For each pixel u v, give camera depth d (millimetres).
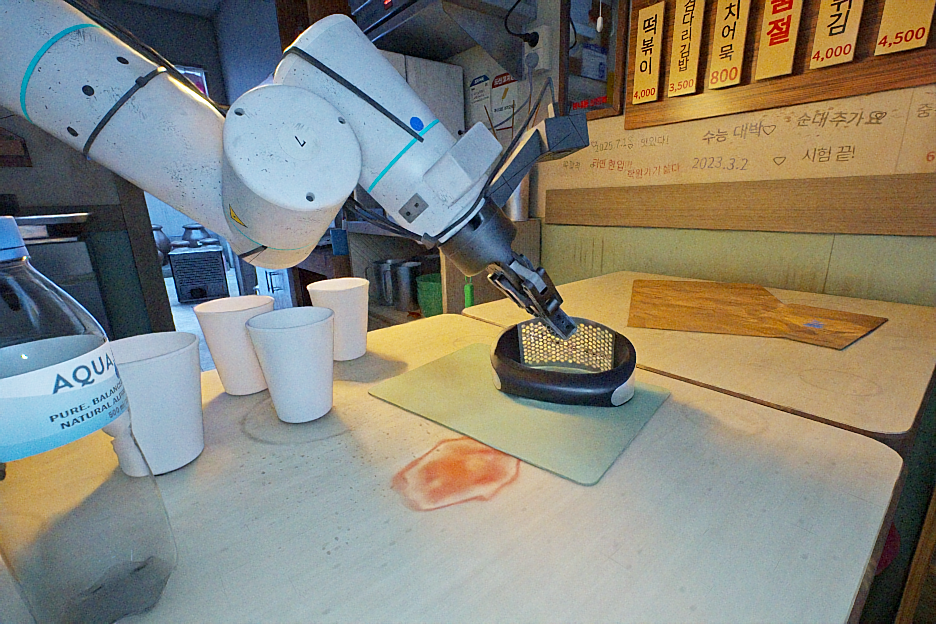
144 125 360
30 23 330
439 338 655
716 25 885
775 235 909
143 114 359
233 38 3318
